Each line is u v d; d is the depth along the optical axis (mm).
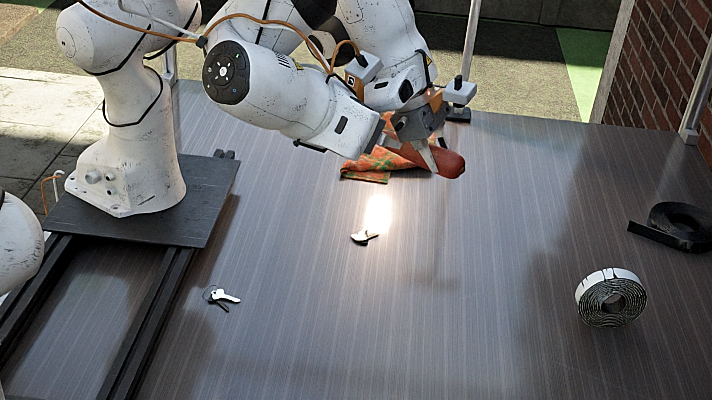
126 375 1111
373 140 1008
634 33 3035
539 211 1599
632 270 1458
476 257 1458
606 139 1872
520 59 4292
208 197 1478
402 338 1268
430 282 1389
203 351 1215
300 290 1348
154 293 1256
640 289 1274
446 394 1176
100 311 1272
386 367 1213
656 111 2663
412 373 1206
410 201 1597
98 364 1178
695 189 1711
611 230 1560
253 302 1315
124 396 1080
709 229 1540
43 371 1159
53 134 3293
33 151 3173
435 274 1409
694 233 1526
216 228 1477
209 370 1183
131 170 1380
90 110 3487
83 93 3614
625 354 1273
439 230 1520
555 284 1408
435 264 1432
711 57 1786
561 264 1458
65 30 1198
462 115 1898
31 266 789
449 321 1309
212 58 863
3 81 3659
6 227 762
